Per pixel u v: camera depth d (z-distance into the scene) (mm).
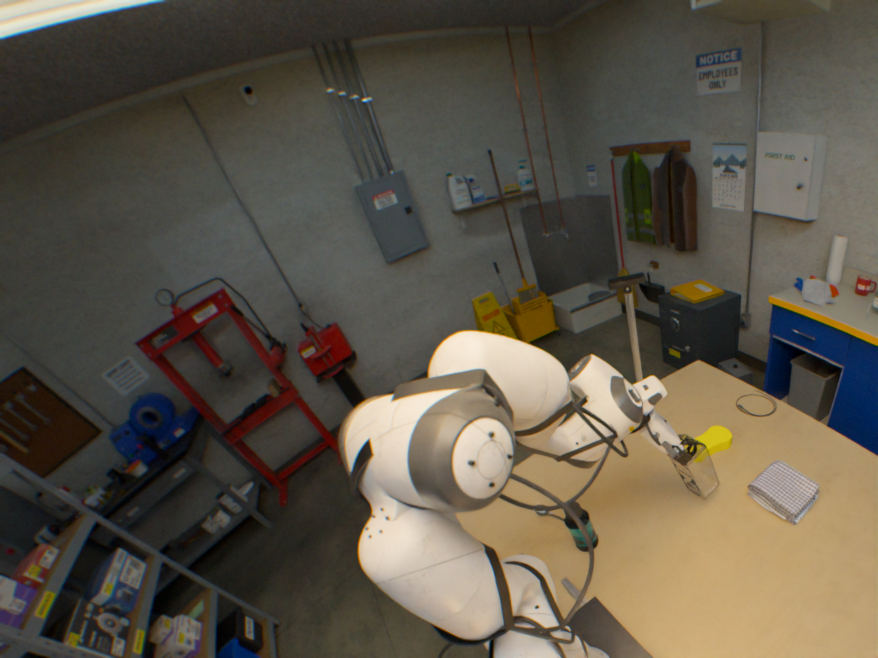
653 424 778
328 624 1534
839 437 1292
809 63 1104
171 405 1261
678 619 898
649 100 1752
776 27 1039
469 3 1051
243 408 1815
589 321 3349
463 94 1672
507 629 384
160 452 1156
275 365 1681
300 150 1222
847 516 1076
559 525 1079
